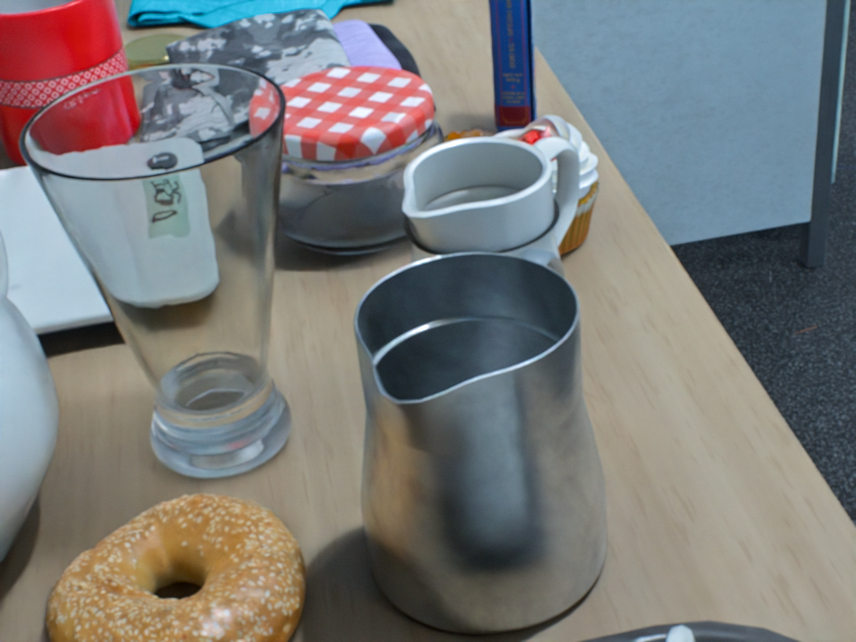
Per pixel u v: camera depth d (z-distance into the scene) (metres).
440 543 0.444
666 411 0.557
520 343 0.484
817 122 2.138
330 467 0.547
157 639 0.443
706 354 0.587
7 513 0.479
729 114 2.103
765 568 0.480
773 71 2.077
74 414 0.593
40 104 0.769
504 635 0.465
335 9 0.955
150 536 0.490
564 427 0.440
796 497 0.508
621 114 2.071
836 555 0.482
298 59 0.816
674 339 0.598
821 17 2.043
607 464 0.533
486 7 0.943
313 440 0.563
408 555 0.454
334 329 0.629
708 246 2.372
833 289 2.227
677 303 0.621
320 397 0.587
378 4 0.966
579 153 0.654
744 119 2.113
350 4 0.968
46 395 0.497
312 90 0.686
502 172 0.590
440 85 0.842
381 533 0.461
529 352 0.485
